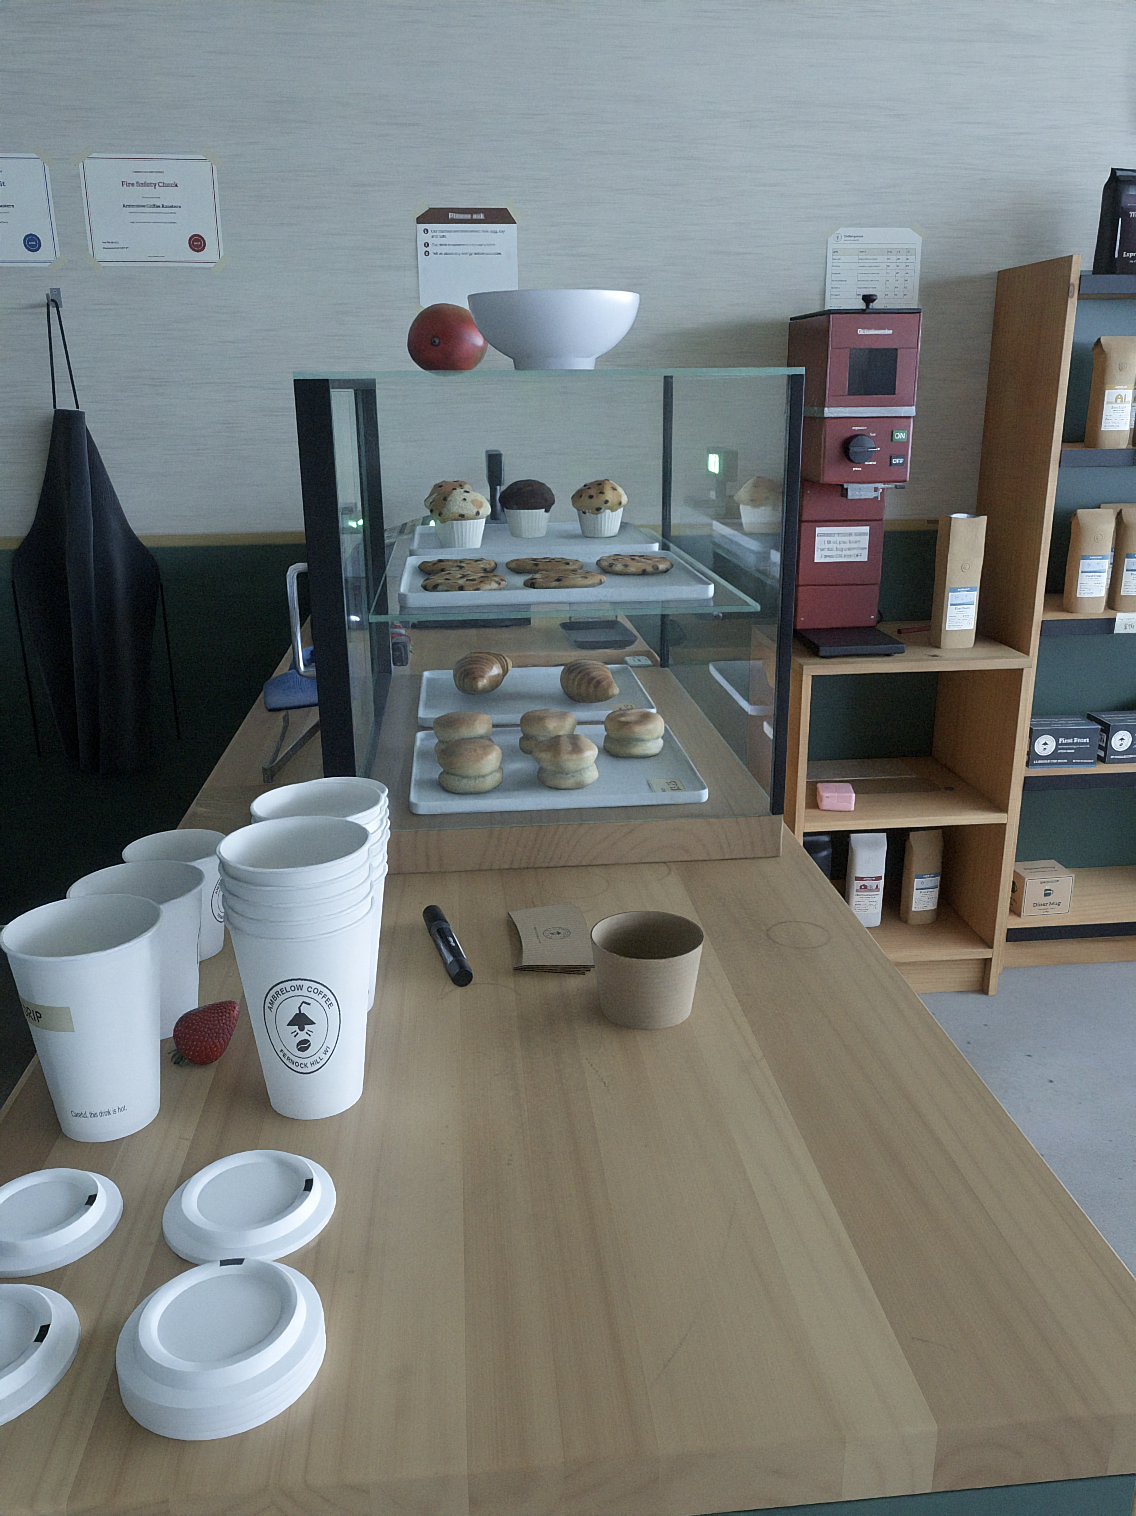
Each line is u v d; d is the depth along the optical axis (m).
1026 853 3.153
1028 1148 0.725
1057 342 2.450
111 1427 0.536
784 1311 0.599
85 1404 0.548
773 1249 0.642
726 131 2.567
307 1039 0.736
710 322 2.683
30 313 2.545
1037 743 2.752
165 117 2.458
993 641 2.689
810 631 2.667
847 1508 0.541
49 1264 0.631
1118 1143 2.223
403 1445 0.525
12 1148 0.735
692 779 1.255
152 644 2.781
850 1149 0.726
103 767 2.698
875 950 0.981
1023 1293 0.609
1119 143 2.651
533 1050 0.838
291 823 0.776
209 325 2.586
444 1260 0.637
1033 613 2.599
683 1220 0.665
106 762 2.697
